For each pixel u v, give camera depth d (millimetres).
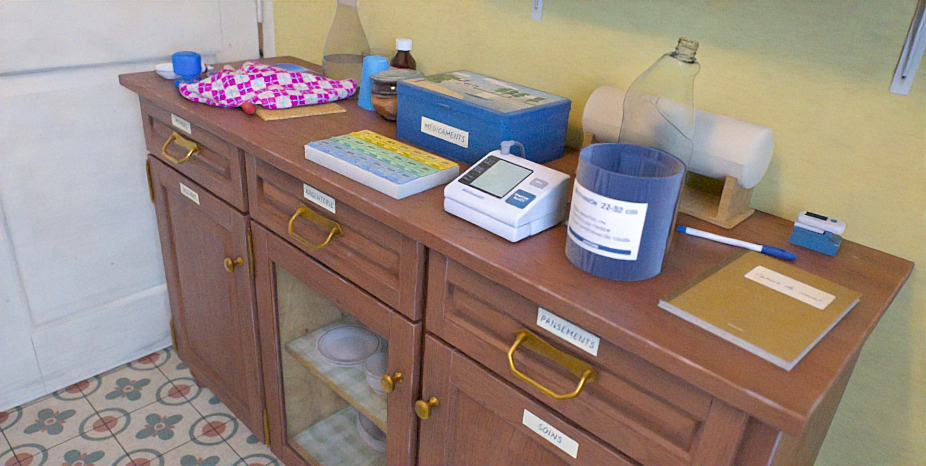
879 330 928
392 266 967
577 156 1160
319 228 1076
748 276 776
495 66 1291
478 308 860
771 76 938
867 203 895
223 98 1272
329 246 1071
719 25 969
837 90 883
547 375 803
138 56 1629
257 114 1253
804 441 806
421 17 1395
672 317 699
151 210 1803
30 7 1426
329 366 1358
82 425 1675
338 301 1096
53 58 1493
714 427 652
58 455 1580
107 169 1677
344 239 1032
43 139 1543
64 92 1541
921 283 875
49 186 1589
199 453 1621
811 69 898
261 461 1613
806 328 680
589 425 772
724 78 986
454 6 1322
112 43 1574
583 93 1167
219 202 1315
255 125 1194
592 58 1135
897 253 885
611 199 725
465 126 1059
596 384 748
